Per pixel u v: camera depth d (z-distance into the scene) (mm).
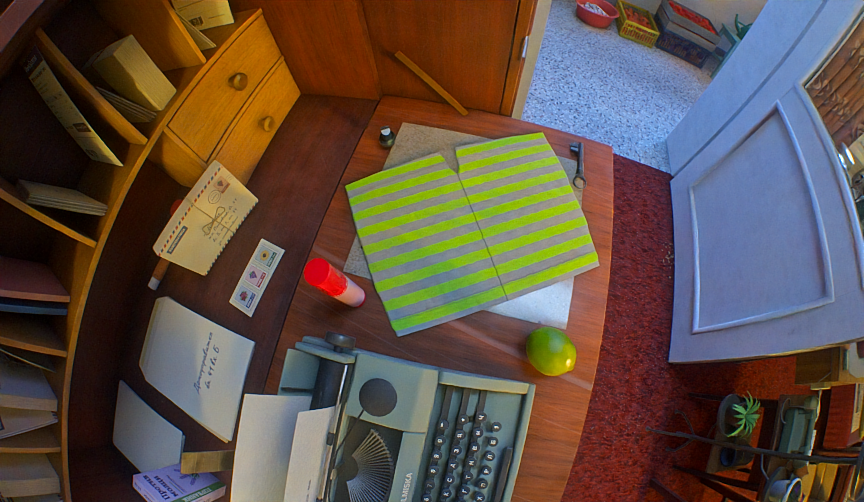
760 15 521
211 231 401
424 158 476
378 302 409
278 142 512
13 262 143
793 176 512
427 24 374
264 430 230
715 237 914
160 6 200
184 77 302
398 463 273
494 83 451
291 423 261
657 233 1225
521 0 303
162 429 333
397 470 270
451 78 466
